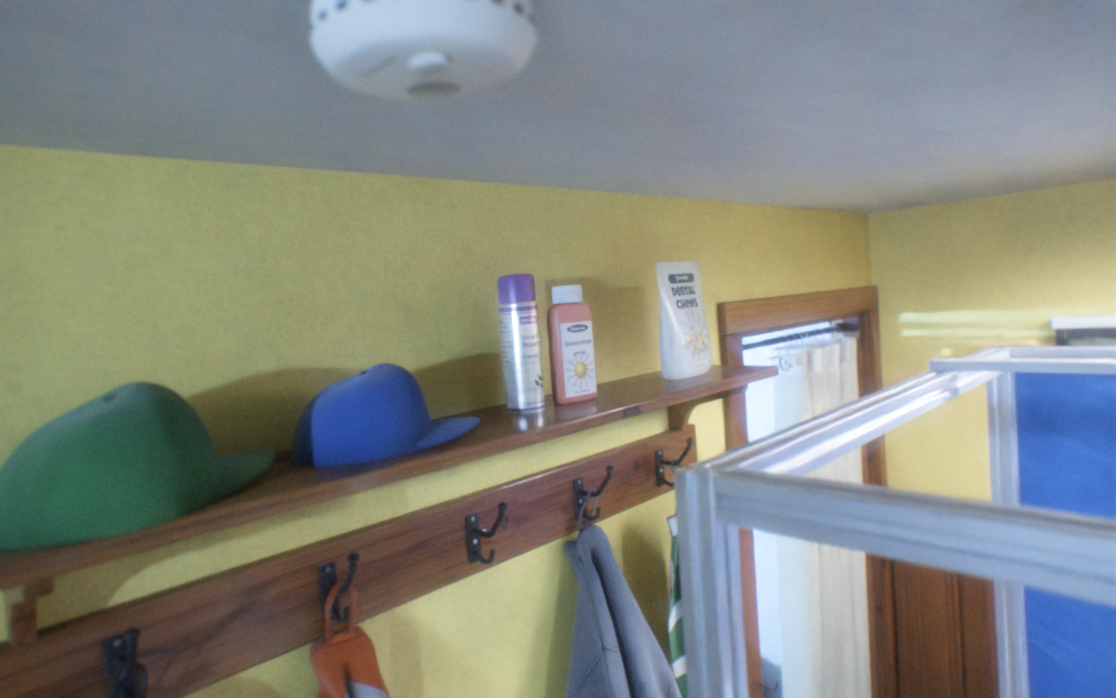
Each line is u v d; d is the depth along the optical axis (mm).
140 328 705
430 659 944
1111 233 1659
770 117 758
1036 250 1769
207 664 725
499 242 1045
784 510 545
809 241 1782
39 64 451
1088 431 1239
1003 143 1034
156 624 693
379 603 870
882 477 2065
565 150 851
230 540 763
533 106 645
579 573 1101
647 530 1286
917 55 577
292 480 649
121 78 487
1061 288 1739
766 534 2437
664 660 1108
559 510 1098
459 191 994
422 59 372
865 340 2053
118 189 693
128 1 375
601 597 1072
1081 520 418
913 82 659
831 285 1872
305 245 831
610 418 911
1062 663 1298
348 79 403
